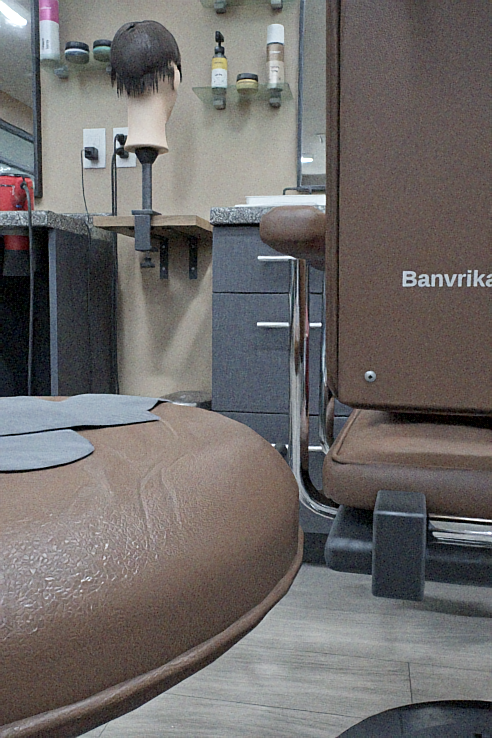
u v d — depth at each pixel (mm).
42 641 188
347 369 518
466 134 459
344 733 969
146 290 2007
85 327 1826
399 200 479
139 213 1663
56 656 190
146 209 1687
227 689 1101
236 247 1539
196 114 1933
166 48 1603
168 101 1675
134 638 206
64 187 2029
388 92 464
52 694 191
